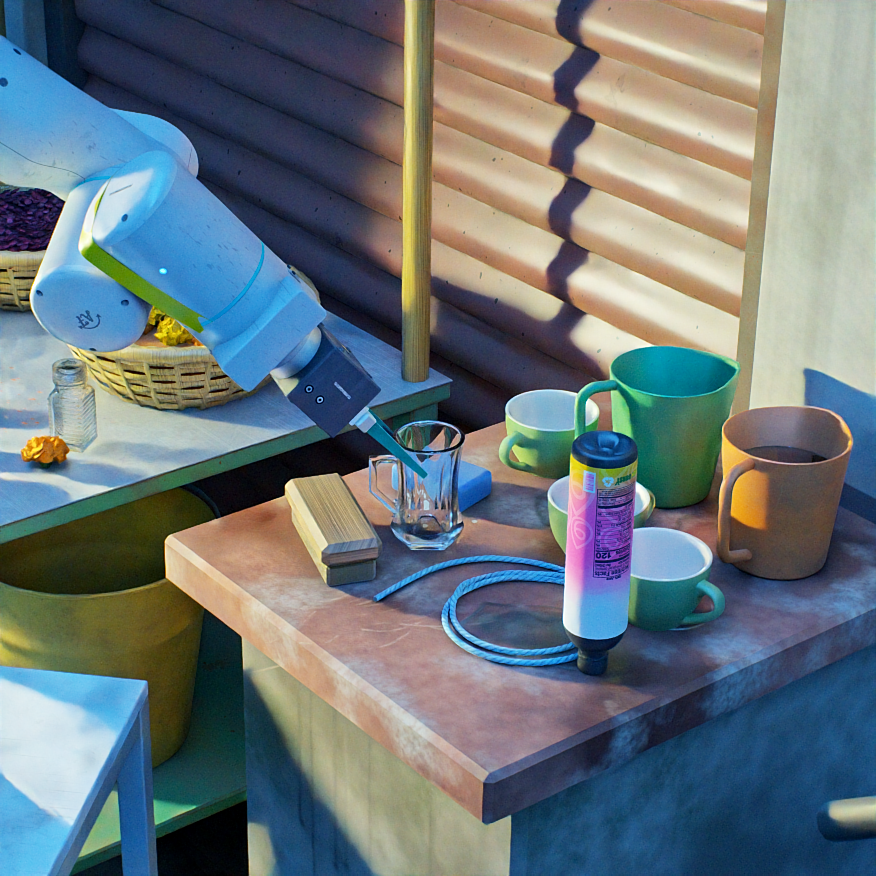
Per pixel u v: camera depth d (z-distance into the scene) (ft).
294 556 6.369
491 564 6.345
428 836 6.079
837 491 6.198
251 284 5.778
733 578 6.294
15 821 6.174
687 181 7.222
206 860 8.916
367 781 6.275
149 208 5.571
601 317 7.745
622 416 6.581
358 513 6.308
